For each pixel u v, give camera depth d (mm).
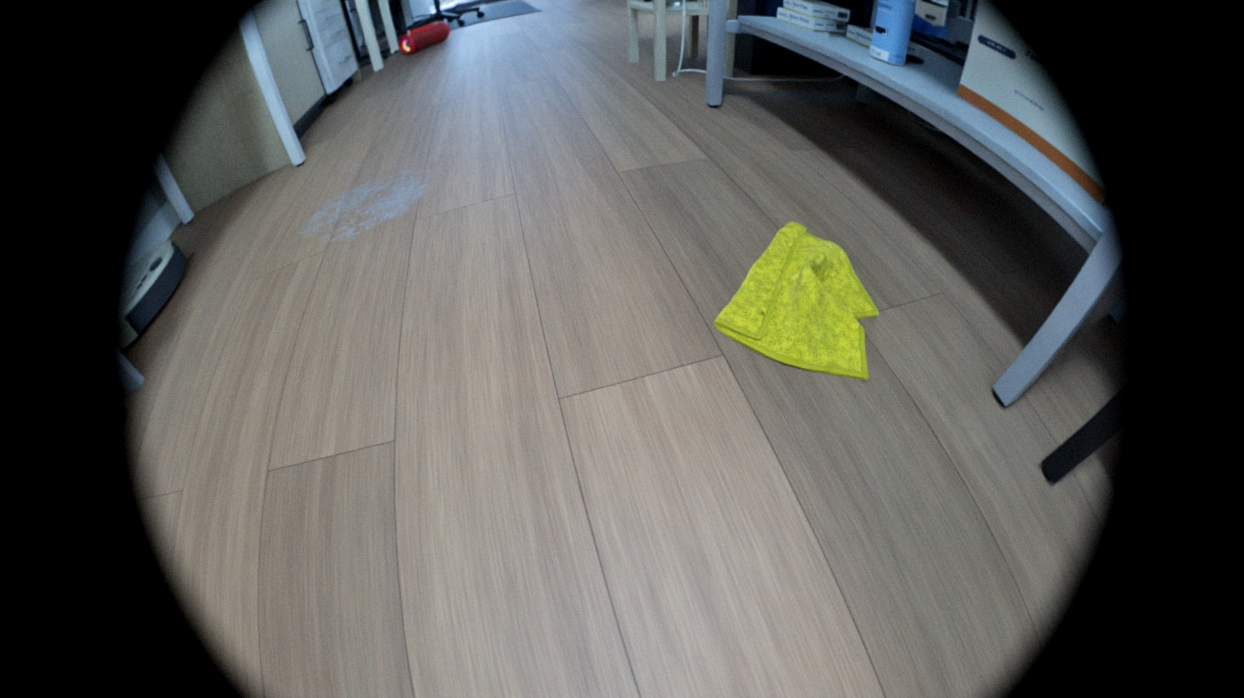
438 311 549
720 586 329
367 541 357
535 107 1023
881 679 260
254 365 509
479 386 469
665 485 390
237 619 287
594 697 276
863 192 703
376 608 317
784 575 329
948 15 850
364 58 2155
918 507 352
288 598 312
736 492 381
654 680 284
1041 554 292
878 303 523
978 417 404
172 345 558
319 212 778
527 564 348
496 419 442
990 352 461
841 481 378
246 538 347
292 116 1084
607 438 423
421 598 326
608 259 594
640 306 534
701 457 405
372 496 388
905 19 475
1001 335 478
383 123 1110
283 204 843
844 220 643
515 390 464
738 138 842
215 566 320
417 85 1375
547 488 393
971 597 286
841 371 453
